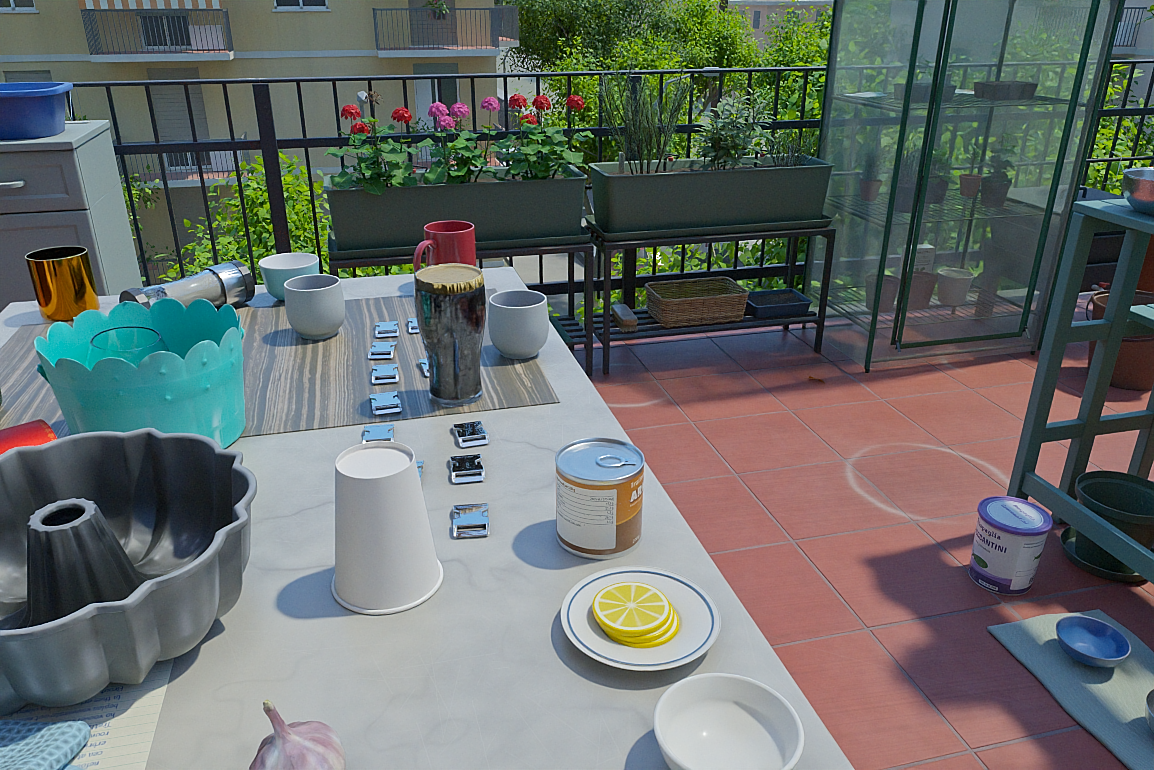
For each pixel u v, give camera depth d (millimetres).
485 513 792
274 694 597
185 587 577
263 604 686
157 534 747
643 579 694
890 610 1860
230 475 710
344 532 663
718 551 2059
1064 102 2812
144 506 752
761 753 537
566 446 763
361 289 1420
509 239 2784
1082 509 1909
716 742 549
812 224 3005
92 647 548
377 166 2639
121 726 571
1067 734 1548
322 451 916
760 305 3166
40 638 522
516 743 558
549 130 2709
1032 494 2044
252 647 641
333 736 523
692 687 561
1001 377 2993
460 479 854
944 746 1524
